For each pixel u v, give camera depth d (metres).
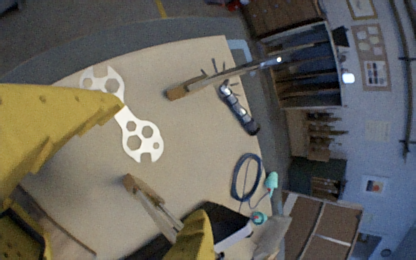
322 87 1.523
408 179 1.037
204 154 0.237
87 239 0.144
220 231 0.198
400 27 0.506
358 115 1.546
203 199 0.242
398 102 0.984
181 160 0.216
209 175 0.245
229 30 0.253
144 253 0.171
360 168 1.753
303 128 2.065
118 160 0.168
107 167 0.160
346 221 0.848
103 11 0.769
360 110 1.497
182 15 1.133
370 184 1.645
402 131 1.036
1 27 0.290
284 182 2.365
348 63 1.370
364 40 1.040
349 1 0.893
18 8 0.335
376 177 1.529
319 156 2.079
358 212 0.818
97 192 0.154
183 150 0.216
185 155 0.218
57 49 0.112
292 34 1.354
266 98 1.882
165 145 0.201
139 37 0.167
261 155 0.328
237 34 0.266
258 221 0.305
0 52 0.359
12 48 0.423
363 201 1.819
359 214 0.802
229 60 0.255
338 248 0.757
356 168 1.812
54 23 0.581
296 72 1.997
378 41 0.891
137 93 0.174
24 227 0.060
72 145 0.136
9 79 0.081
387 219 1.417
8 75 0.079
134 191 0.141
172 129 0.205
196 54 0.216
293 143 2.305
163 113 0.196
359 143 1.664
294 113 2.076
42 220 0.106
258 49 1.741
